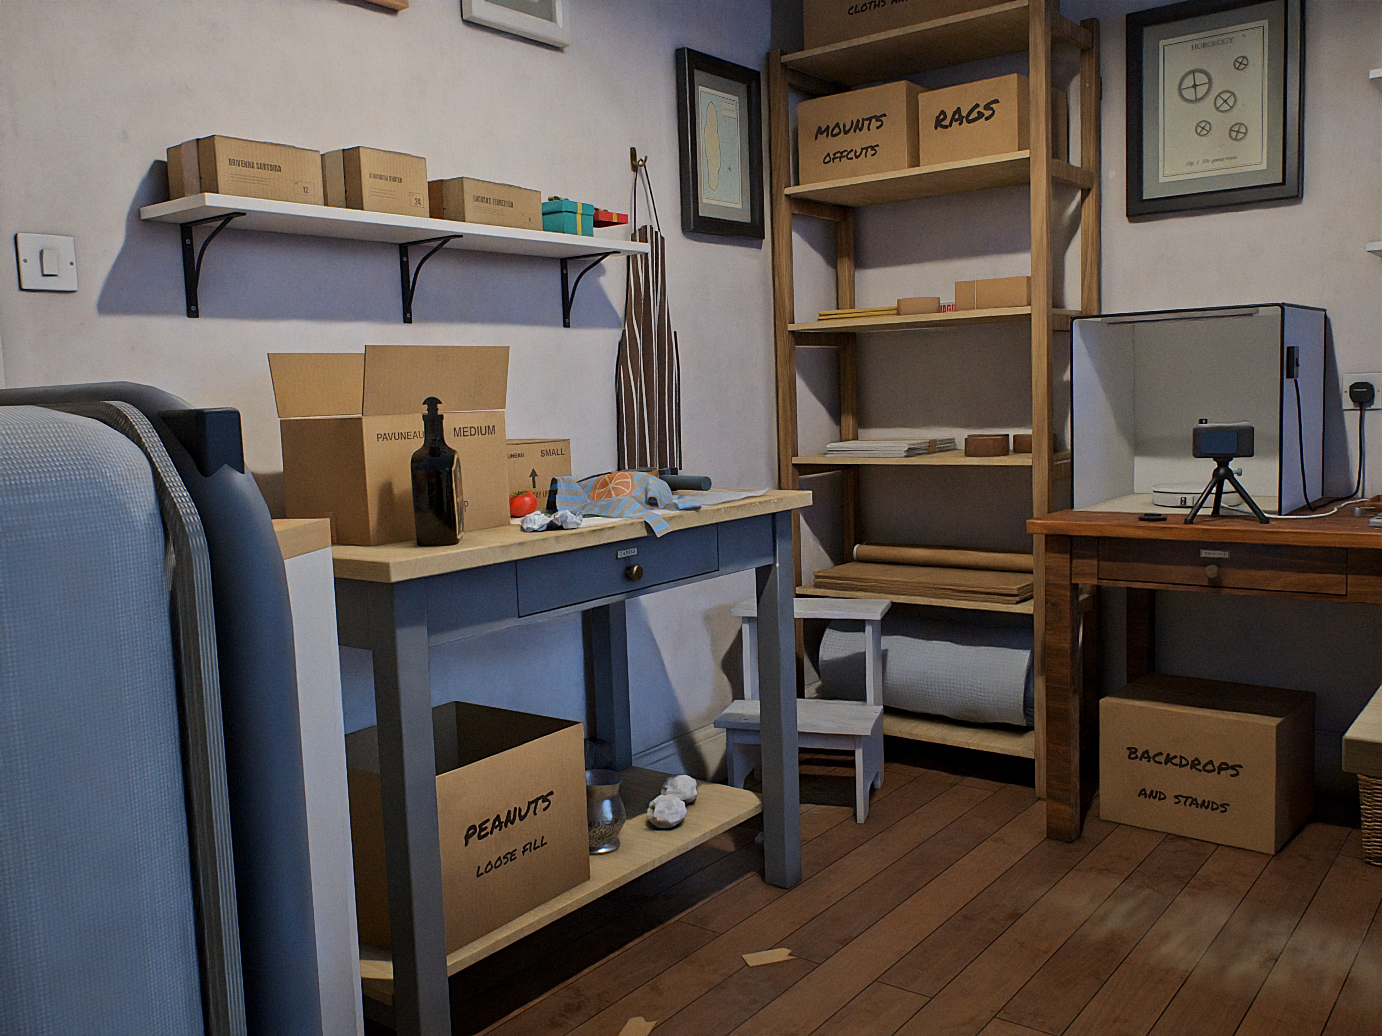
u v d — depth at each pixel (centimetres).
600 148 290.6
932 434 365.4
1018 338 345.8
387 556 174.2
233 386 216.0
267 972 29.3
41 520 24.3
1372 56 285.7
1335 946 226.1
